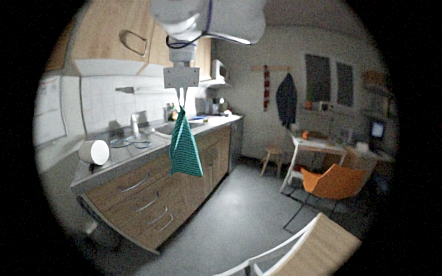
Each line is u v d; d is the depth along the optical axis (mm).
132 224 252
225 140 1131
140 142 435
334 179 301
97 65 239
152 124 870
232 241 523
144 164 358
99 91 381
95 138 397
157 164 421
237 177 1400
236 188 1183
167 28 108
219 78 1180
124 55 320
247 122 1717
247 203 932
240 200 986
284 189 1029
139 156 308
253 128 1685
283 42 986
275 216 695
